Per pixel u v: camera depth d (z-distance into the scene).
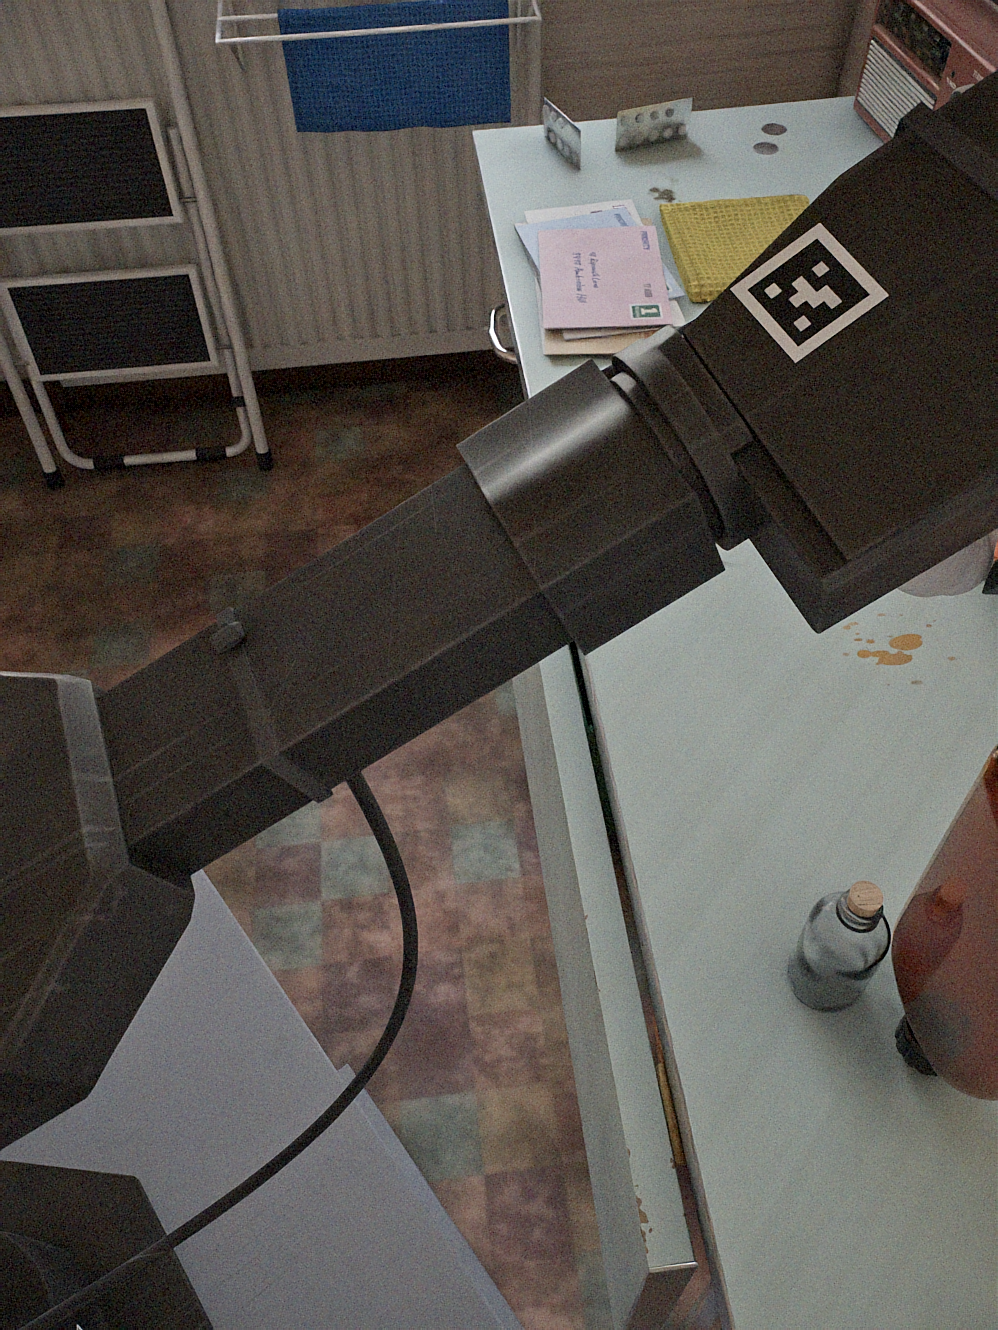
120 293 1.723
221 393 2.104
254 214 1.734
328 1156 0.582
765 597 0.755
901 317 0.192
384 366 2.098
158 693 0.228
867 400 0.191
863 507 0.186
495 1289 1.131
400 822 1.499
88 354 1.786
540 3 1.545
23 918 0.205
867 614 0.743
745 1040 0.561
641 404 0.202
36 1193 0.568
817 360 0.194
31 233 1.647
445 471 1.962
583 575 0.199
